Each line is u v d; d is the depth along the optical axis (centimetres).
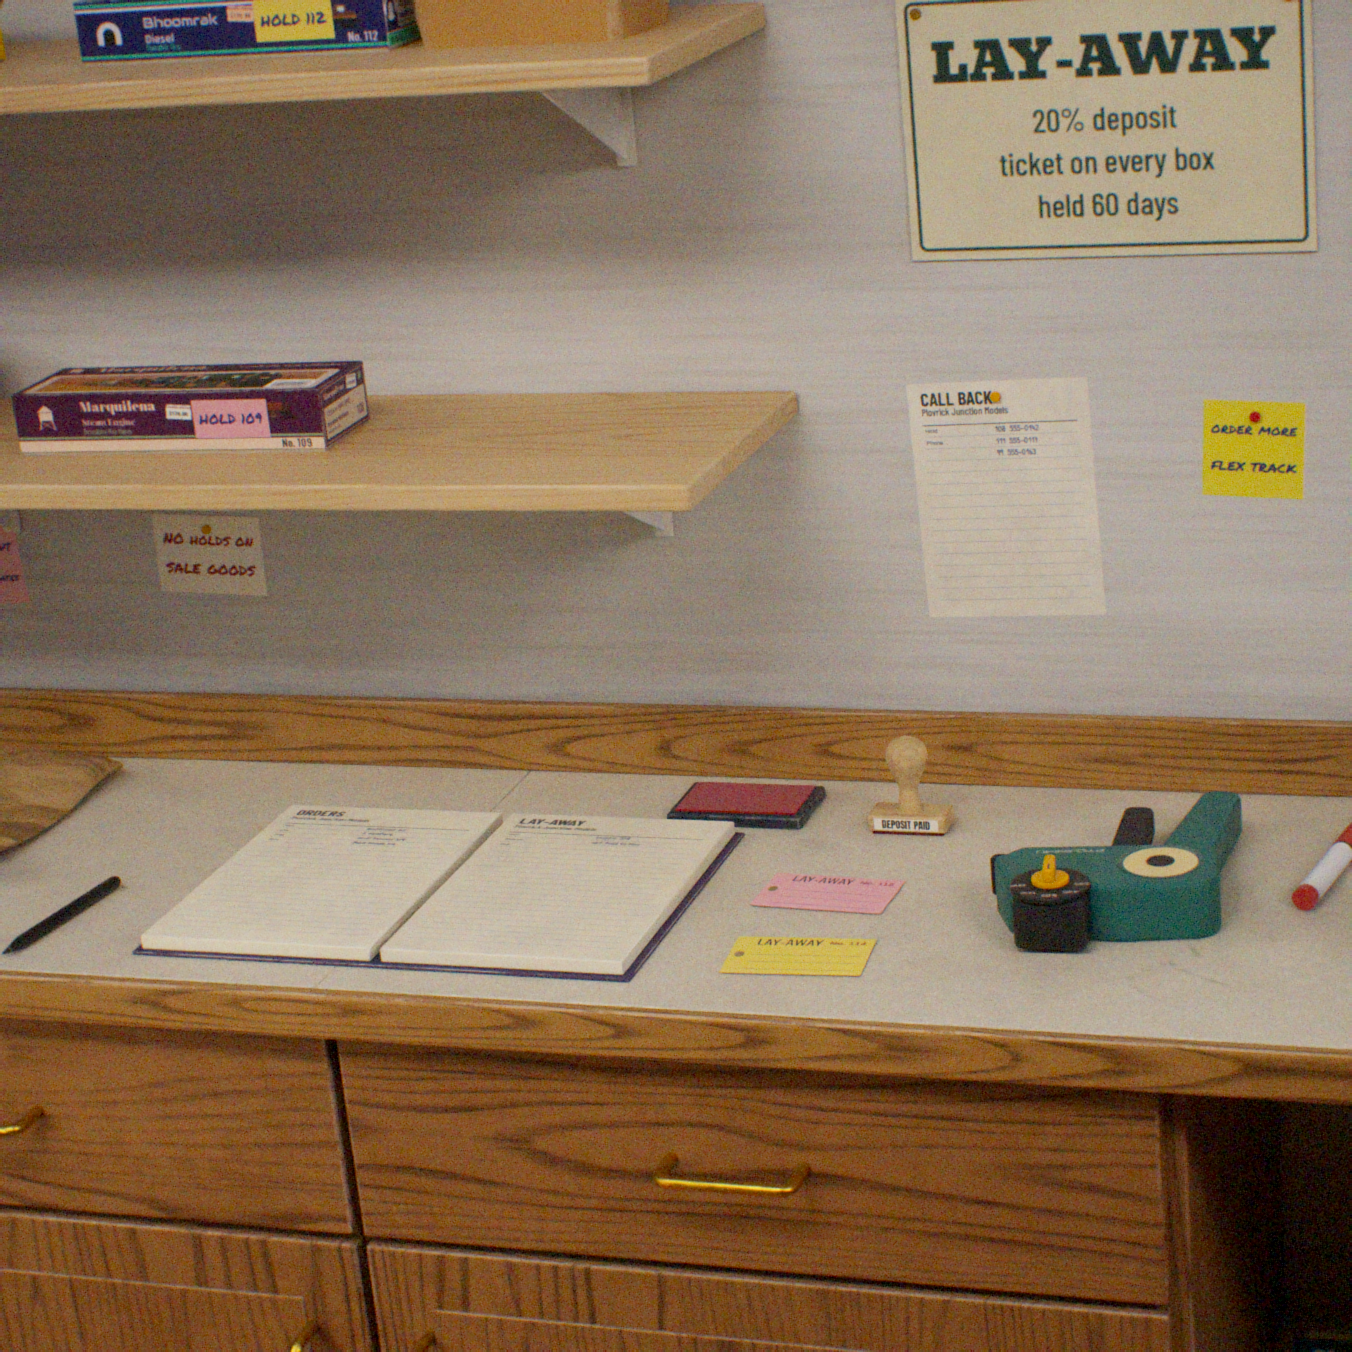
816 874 229.6
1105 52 222.8
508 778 254.9
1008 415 234.8
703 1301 218.6
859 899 223.8
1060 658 240.5
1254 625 234.5
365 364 250.7
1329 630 232.8
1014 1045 201.0
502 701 255.1
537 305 244.1
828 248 234.9
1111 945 212.8
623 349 243.1
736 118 233.6
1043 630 240.1
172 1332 234.7
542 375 246.1
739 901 226.1
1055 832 233.0
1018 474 236.2
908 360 235.9
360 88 213.1
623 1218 218.3
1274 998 202.6
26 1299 238.2
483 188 242.1
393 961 220.4
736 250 237.2
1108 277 228.8
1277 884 220.1
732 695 250.6
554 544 250.9
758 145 233.8
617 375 244.0
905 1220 211.0
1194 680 237.6
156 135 249.5
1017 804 239.1
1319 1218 247.6
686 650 250.5
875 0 227.1
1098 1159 204.6
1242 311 226.5
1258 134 221.4
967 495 238.1
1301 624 233.3
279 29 223.0
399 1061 219.7
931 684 244.7
